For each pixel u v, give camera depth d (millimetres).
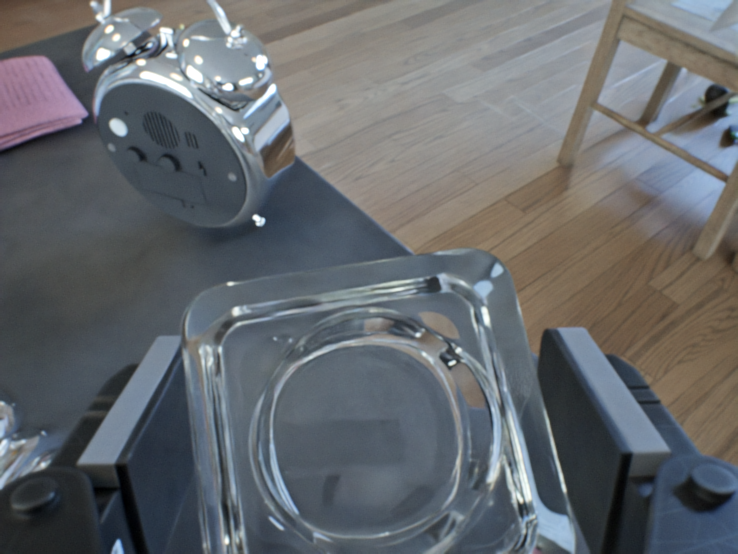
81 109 505
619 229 1452
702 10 1243
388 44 2138
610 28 1318
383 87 1932
